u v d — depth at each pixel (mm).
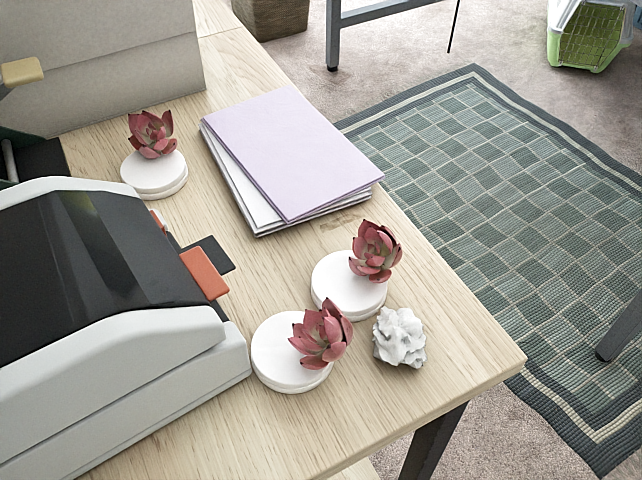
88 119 678
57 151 568
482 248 1696
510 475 1274
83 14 581
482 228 1748
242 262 550
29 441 350
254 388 466
